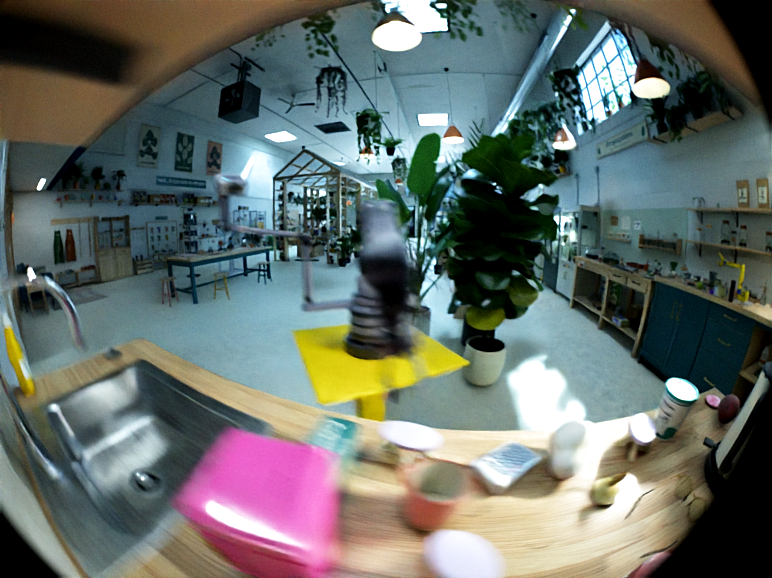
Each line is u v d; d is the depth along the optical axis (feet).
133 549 0.333
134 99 0.246
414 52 15.997
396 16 6.311
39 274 0.706
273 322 11.098
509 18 10.091
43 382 1.074
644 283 5.288
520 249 4.942
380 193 8.360
